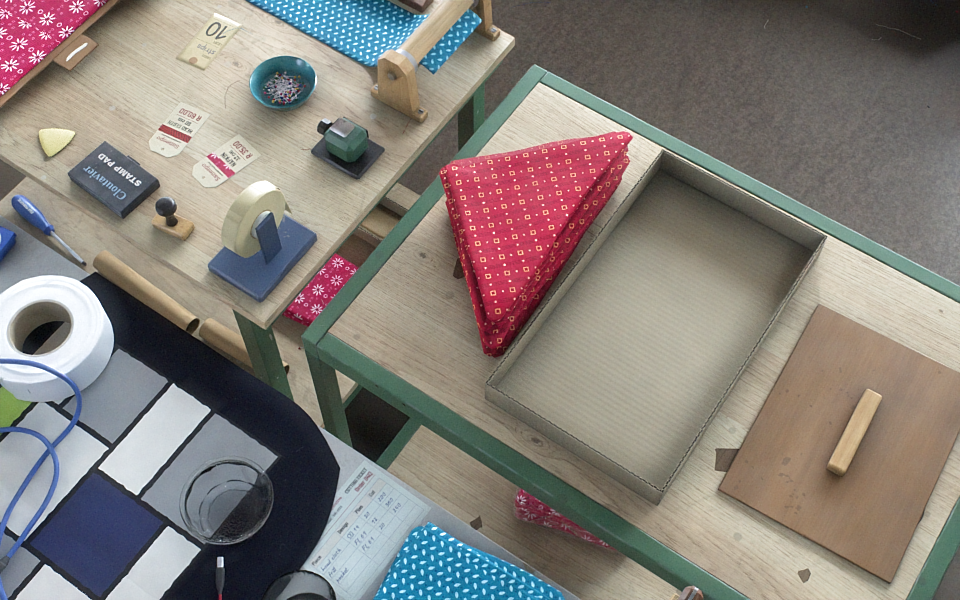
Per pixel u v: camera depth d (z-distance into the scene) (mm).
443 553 1396
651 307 1564
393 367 1528
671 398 1501
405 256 1609
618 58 2787
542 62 2782
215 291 1558
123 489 1466
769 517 1426
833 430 1479
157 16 1791
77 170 1633
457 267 1600
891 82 2751
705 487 1448
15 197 2249
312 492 1464
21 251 1637
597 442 1472
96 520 1446
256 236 1504
